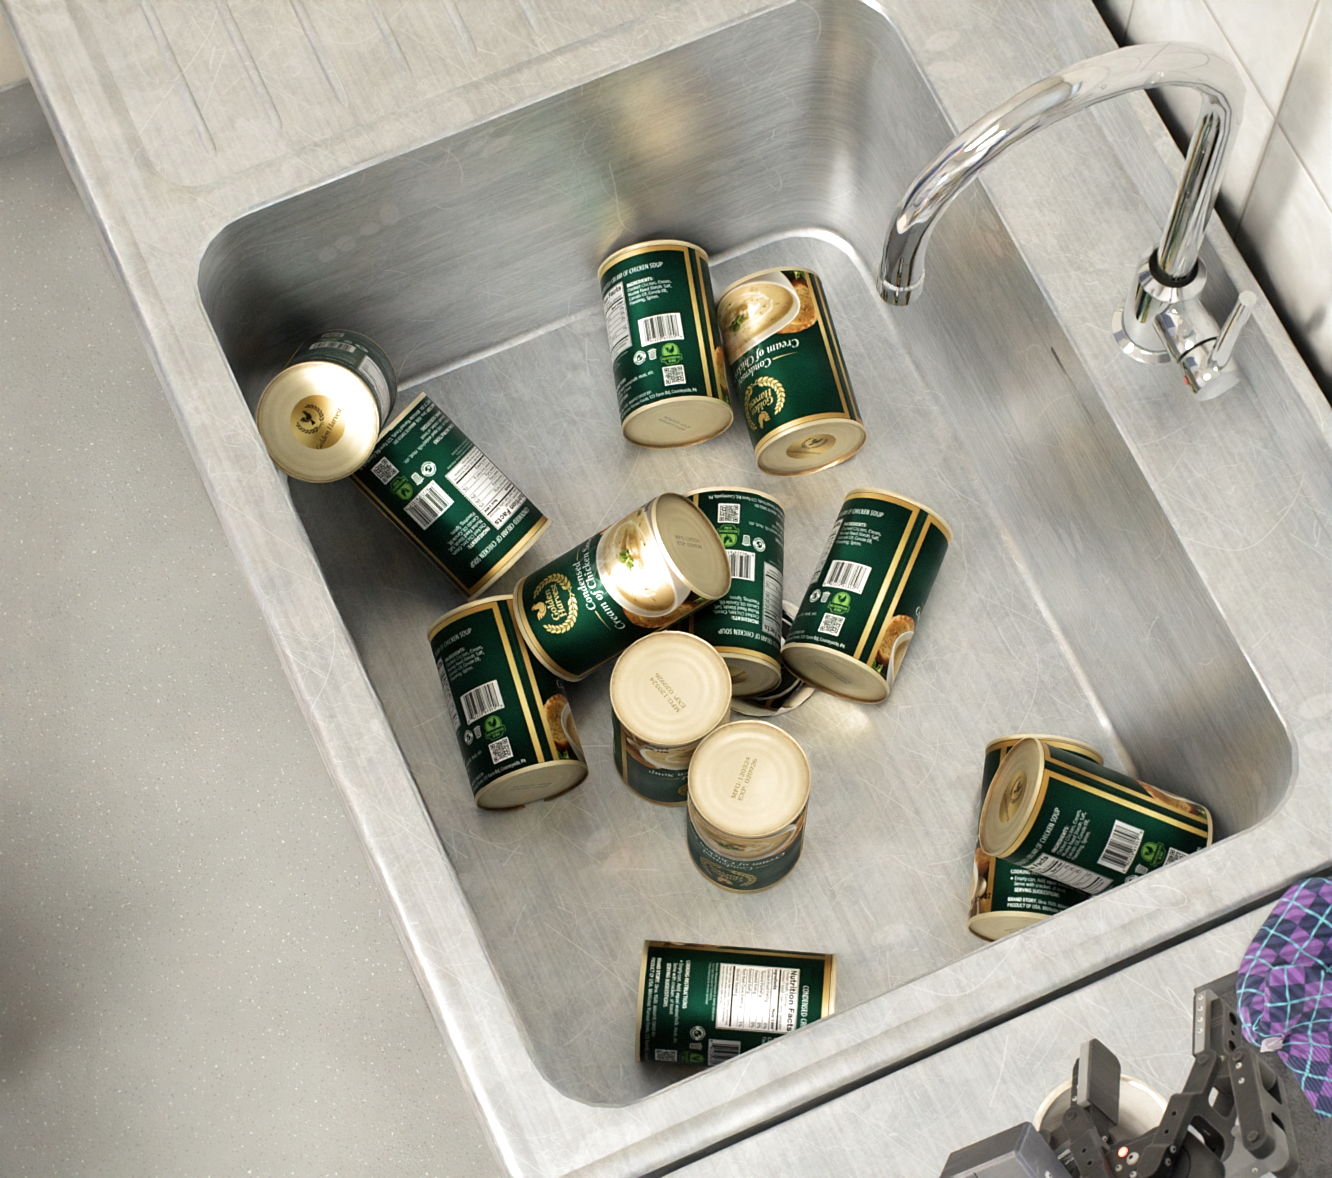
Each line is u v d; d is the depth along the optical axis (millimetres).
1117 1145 1325
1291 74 1696
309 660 1797
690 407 2108
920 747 2077
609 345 2146
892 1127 1694
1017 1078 1704
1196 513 1833
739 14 1965
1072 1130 1350
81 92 1944
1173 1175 1286
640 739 1951
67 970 2638
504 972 2019
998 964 1729
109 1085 2600
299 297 2025
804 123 2106
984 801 2008
